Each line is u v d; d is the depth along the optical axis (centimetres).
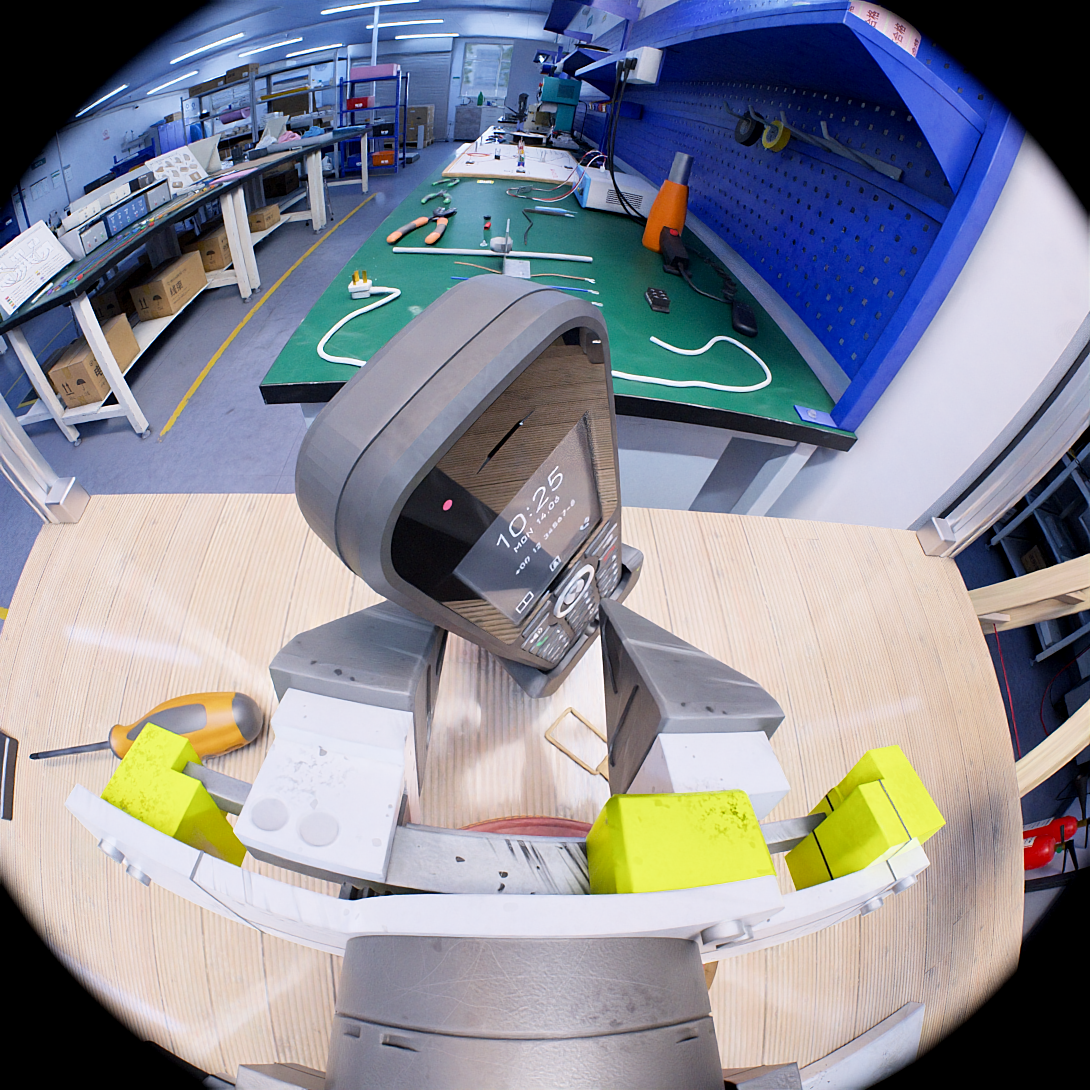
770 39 23.2
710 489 103.7
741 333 62.9
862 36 11.7
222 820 6.0
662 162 107.3
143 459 128.3
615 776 8.7
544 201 95.8
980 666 25.0
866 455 53.1
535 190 103.7
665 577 25.8
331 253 240.7
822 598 26.5
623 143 144.6
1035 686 123.4
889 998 10.5
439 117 646.4
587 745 19.9
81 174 251.6
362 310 51.2
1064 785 89.8
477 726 19.8
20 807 9.6
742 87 55.9
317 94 534.2
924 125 17.3
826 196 50.1
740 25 23.6
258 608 21.1
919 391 41.6
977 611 63.4
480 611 7.4
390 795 5.6
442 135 686.7
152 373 157.6
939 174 24.1
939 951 11.8
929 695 23.1
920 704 22.7
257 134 316.1
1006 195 18.0
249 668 19.3
